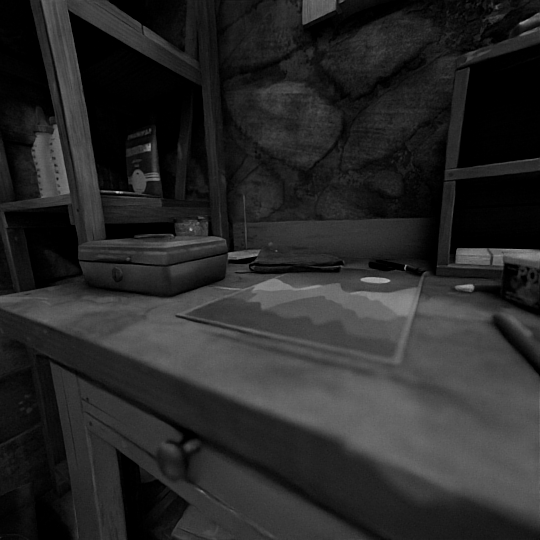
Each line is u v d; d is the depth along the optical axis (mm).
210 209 848
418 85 571
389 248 616
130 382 210
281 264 491
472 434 121
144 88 867
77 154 499
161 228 1118
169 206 721
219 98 793
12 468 830
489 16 521
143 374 198
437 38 553
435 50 565
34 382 833
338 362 184
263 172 803
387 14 593
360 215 684
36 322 292
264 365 183
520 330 203
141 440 320
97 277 420
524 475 103
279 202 799
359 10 611
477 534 99
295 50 700
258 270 494
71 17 528
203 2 731
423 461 108
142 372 198
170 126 961
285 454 140
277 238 763
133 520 654
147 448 316
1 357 783
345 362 183
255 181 819
